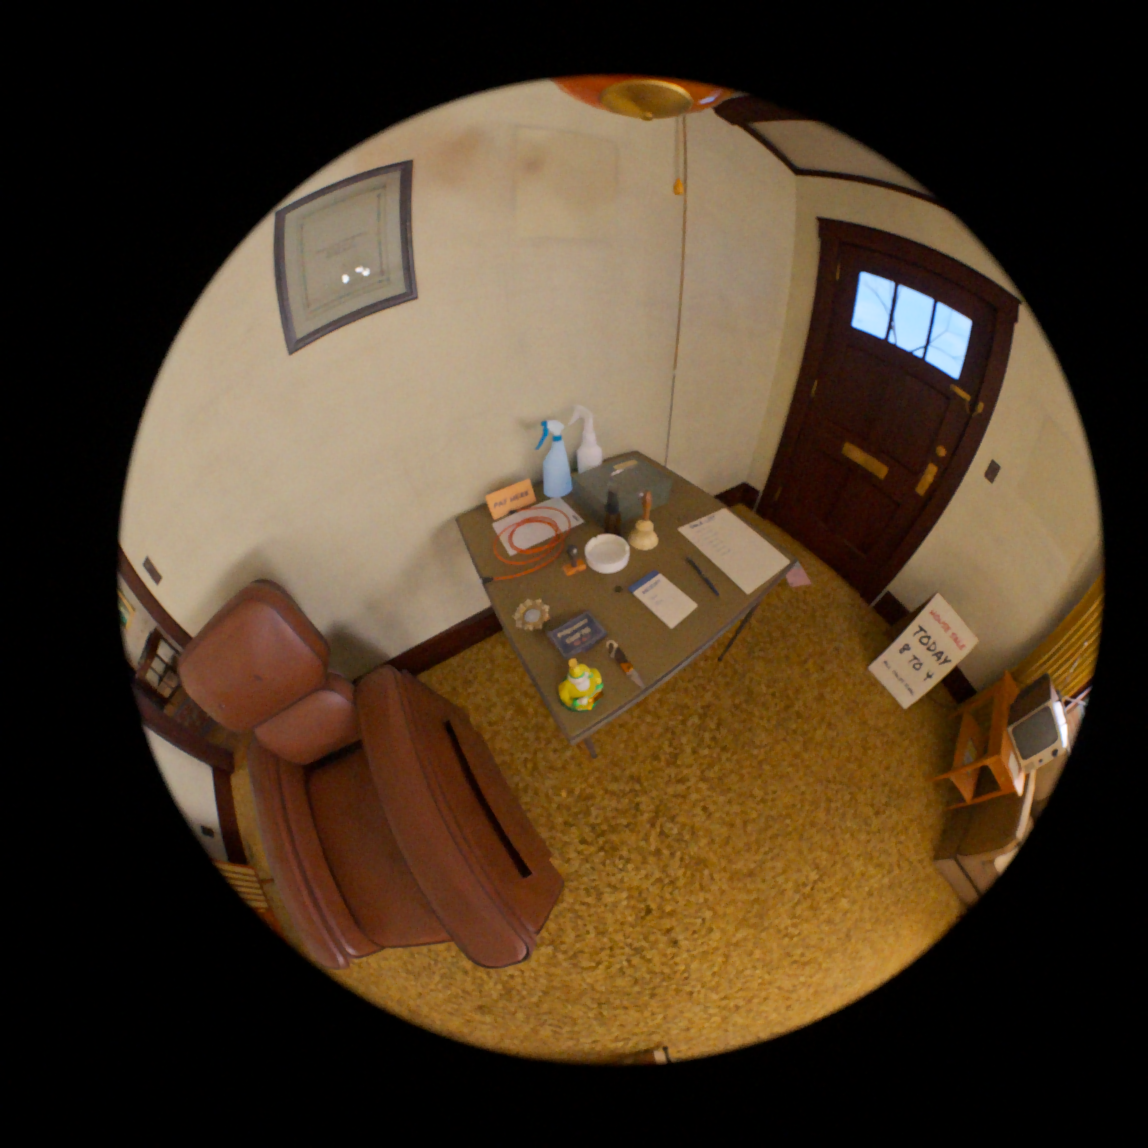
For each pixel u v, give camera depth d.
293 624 0.361
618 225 0.462
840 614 1.424
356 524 0.655
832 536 1.562
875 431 1.020
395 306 0.366
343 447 0.507
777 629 1.384
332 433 0.463
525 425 0.835
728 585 0.678
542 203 0.326
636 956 0.391
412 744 0.481
